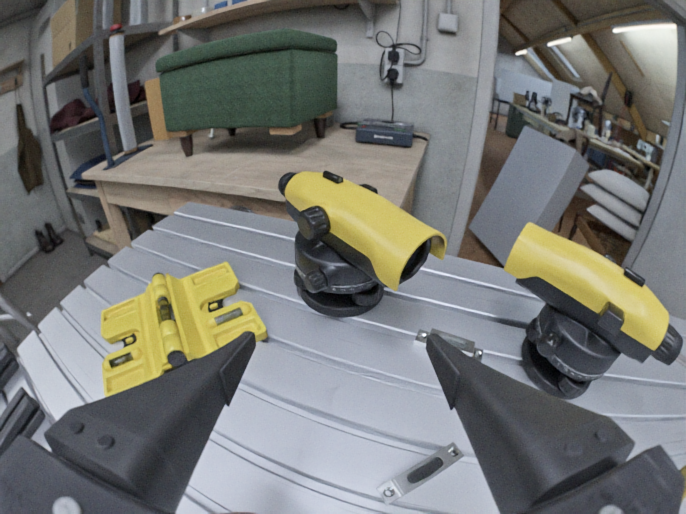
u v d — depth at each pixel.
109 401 0.052
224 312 0.275
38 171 1.562
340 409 0.211
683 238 0.579
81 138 1.464
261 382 0.227
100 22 0.608
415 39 0.832
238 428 0.192
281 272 0.342
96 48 0.667
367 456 0.180
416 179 1.159
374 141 0.835
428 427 0.197
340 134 0.945
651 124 2.570
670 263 0.661
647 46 1.306
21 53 0.829
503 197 1.640
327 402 0.216
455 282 0.332
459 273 0.346
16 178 1.346
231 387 0.088
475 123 0.946
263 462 0.182
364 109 1.059
